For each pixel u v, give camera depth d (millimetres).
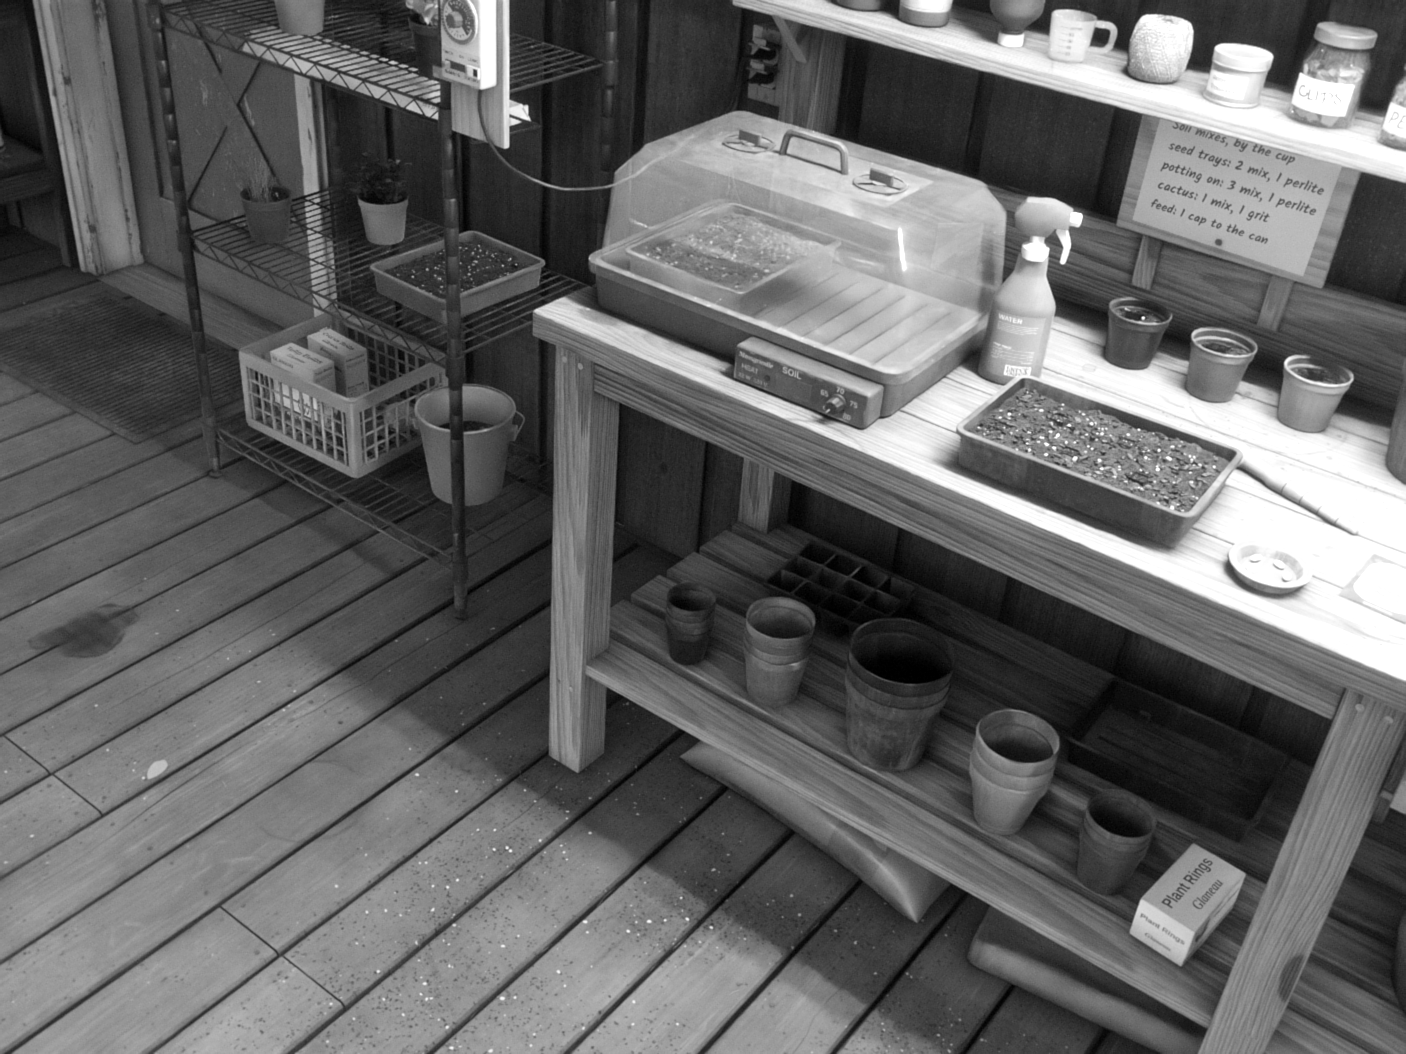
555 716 2499
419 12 2392
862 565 2599
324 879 2293
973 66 1970
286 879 2287
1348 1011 1919
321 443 3116
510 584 2975
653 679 2382
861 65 2349
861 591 2557
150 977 2117
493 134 2271
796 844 2428
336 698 2648
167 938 2183
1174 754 2313
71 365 3582
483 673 2735
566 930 2254
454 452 2657
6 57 3886
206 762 2489
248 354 3059
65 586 2871
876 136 2373
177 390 3524
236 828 2368
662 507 3043
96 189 3904
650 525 3089
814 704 2358
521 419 3204
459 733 2600
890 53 2297
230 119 3599
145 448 3305
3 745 2489
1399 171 1700
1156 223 2081
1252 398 2011
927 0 2029
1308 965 1979
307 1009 2090
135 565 2938
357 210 3255
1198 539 1697
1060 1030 2154
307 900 2255
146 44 3699
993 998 2193
